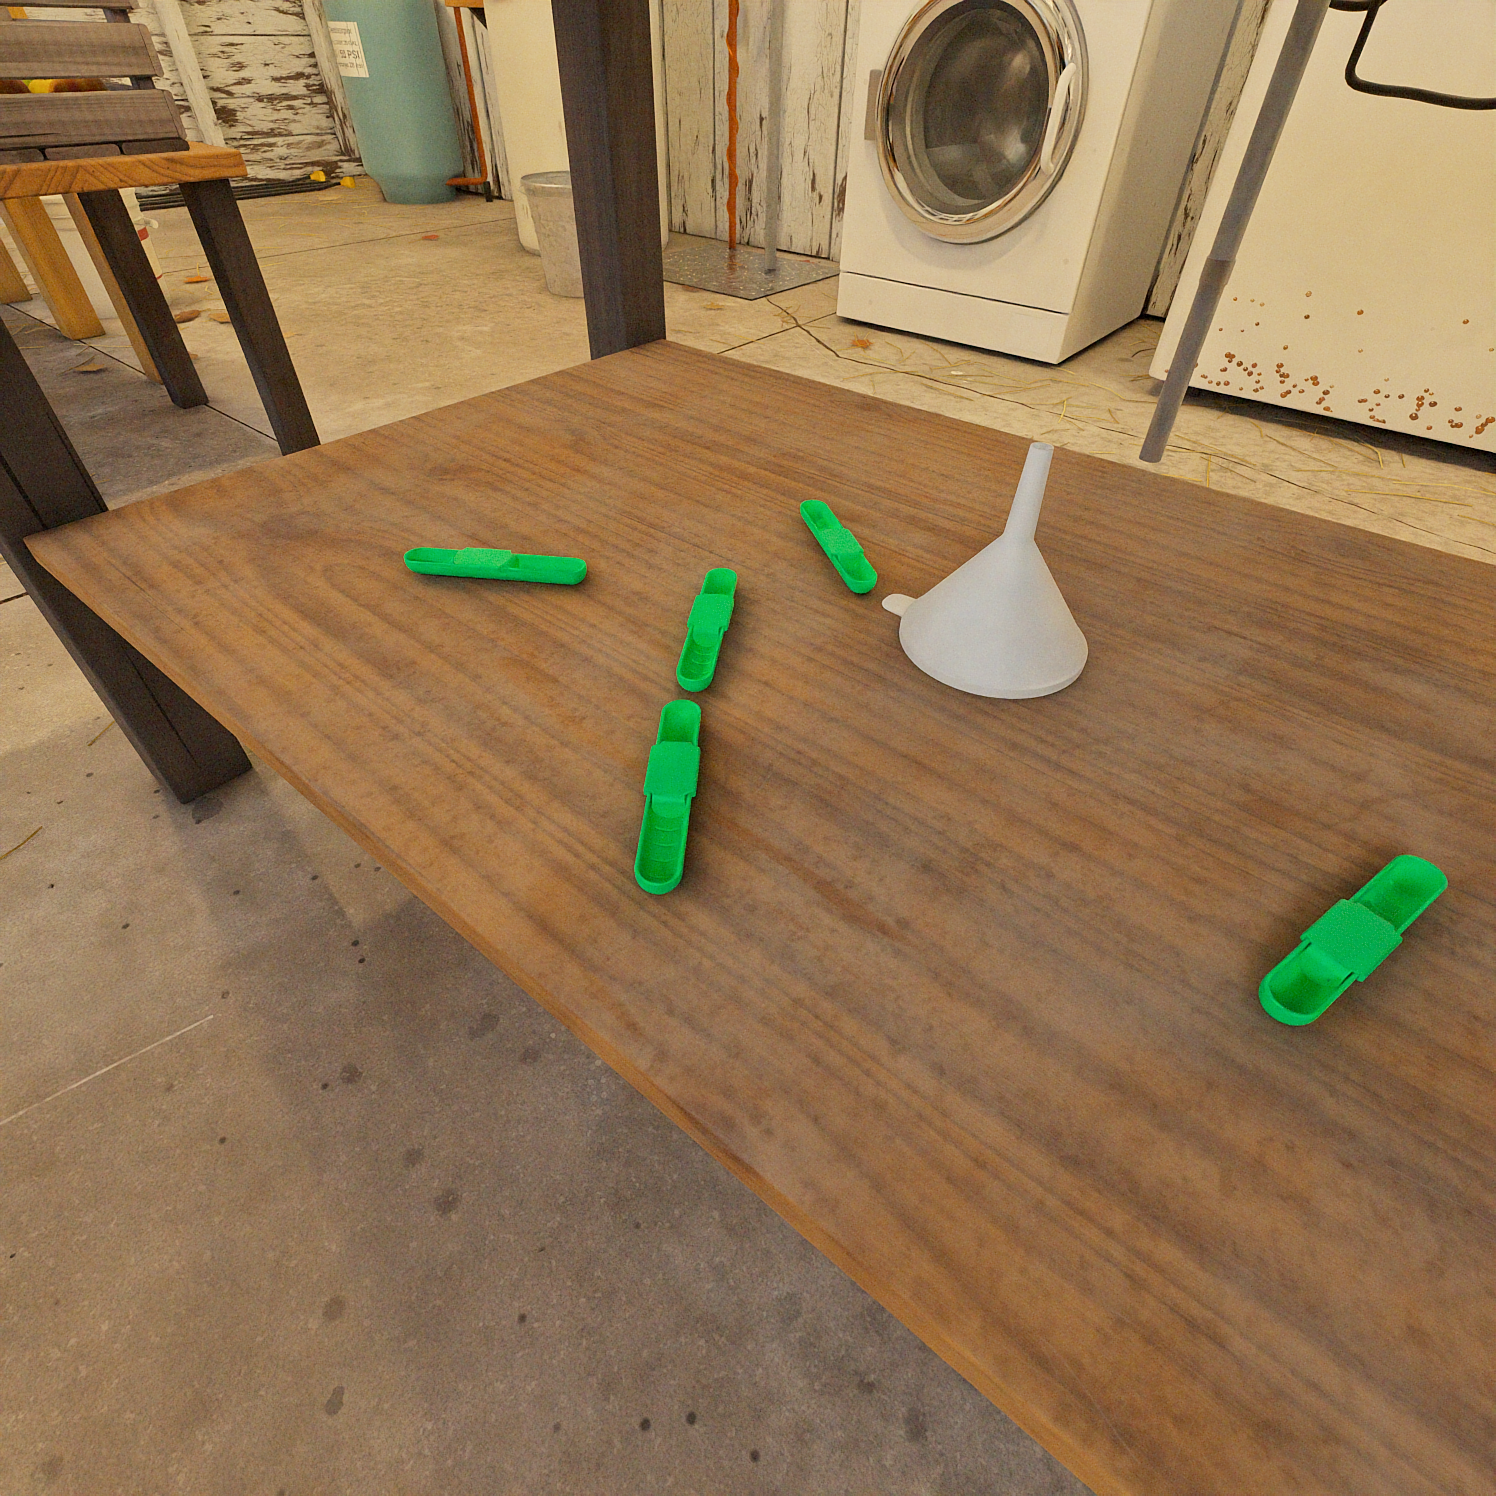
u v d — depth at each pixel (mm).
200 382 1532
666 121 2724
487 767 411
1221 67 1798
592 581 550
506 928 339
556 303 2153
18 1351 453
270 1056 584
